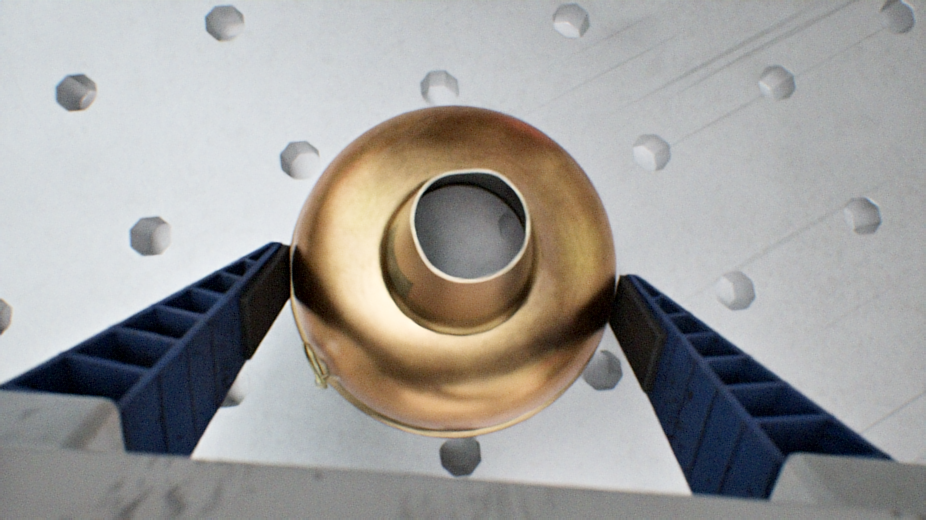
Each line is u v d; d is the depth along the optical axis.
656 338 0.120
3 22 0.174
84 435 0.067
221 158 0.172
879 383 0.174
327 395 0.165
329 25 0.179
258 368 0.164
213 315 0.103
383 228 0.133
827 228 0.179
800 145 0.182
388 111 0.177
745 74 0.185
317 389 0.165
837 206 0.180
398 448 0.164
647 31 0.185
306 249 0.136
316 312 0.134
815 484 0.071
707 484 0.098
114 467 0.052
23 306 0.163
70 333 0.163
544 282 0.133
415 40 0.180
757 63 0.185
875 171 0.183
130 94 0.173
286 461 0.162
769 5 0.188
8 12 0.174
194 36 0.176
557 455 0.166
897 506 0.068
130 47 0.175
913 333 0.176
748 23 0.187
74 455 0.053
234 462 0.054
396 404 0.134
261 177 0.172
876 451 0.084
